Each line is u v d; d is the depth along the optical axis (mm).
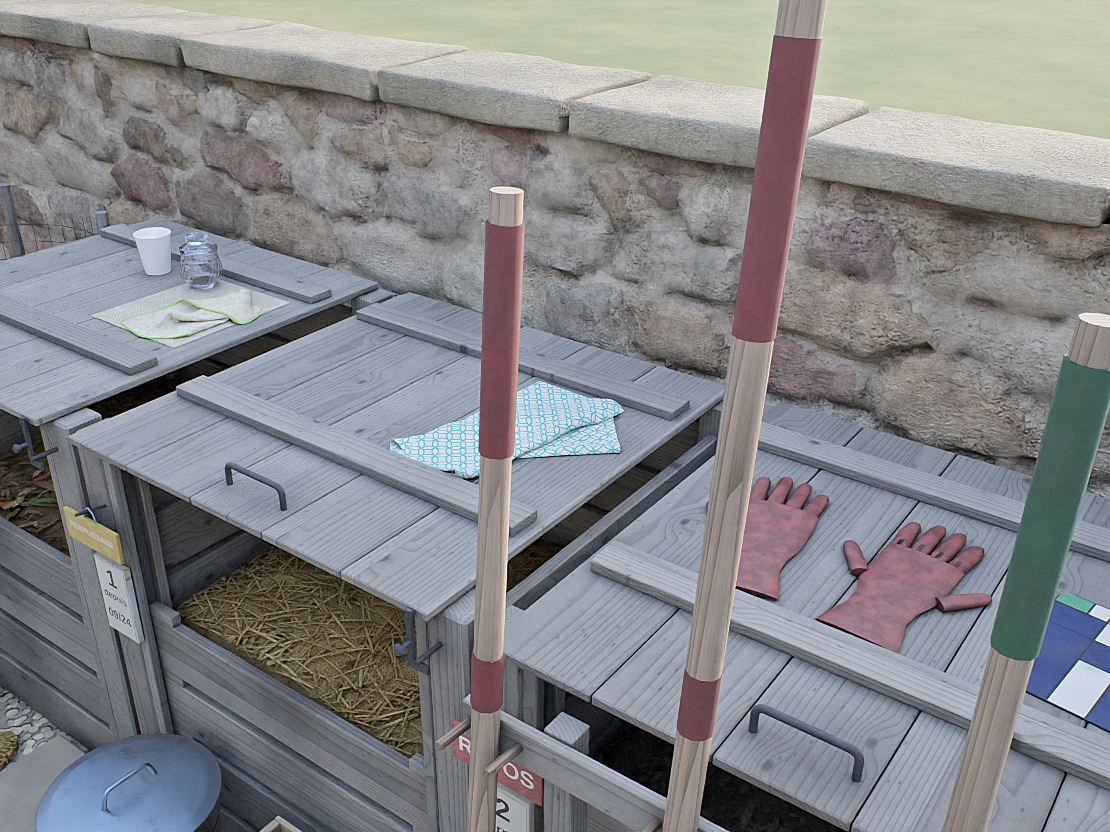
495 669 1217
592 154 2084
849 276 1885
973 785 898
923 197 1707
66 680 2336
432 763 1567
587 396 1936
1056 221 1606
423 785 1644
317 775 1832
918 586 1425
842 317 1899
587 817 1434
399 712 1822
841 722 1220
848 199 1820
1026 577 817
